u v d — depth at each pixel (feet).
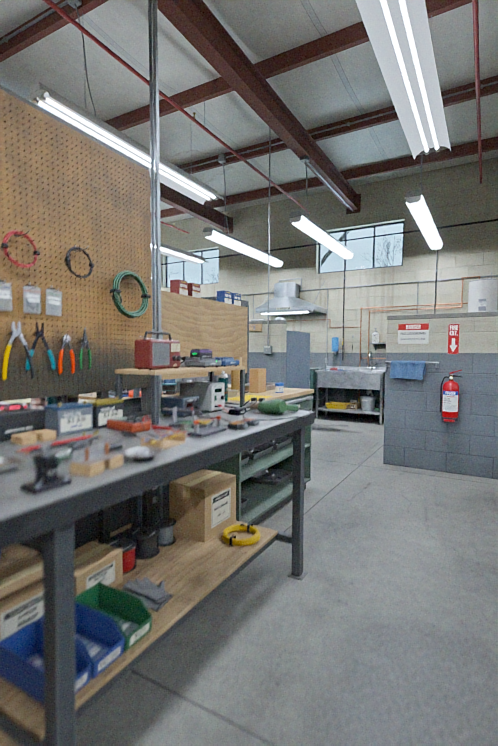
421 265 23.641
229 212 29.675
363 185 25.000
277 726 4.514
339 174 22.338
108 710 4.708
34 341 5.832
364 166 22.592
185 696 4.890
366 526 9.626
